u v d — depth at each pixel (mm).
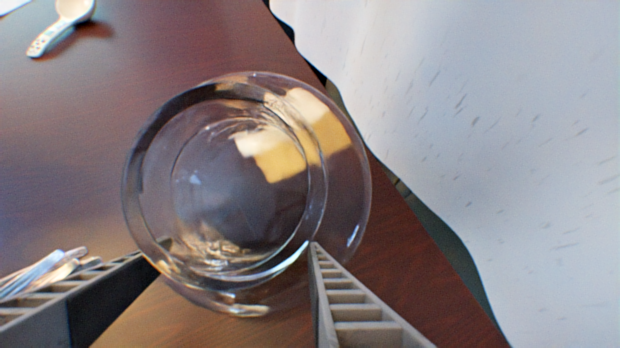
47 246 188
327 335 62
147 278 124
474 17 143
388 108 223
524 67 136
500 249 191
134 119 256
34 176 214
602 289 131
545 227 159
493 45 143
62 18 311
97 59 294
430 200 233
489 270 201
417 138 213
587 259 138
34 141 231
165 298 178
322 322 72
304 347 172
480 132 170
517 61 138
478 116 166
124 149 237
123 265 108
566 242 148
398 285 199
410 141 220
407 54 188
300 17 310
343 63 286
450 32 156
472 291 392
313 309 95
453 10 150
